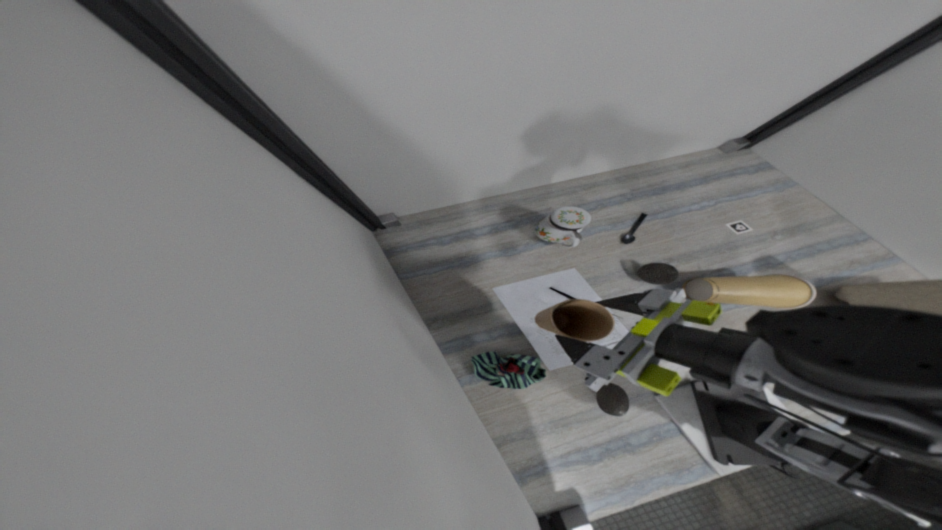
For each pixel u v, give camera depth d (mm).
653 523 1003
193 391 85
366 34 218
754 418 395
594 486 423
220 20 186
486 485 285
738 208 614
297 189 300
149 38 168
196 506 69
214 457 79
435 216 612
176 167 139
